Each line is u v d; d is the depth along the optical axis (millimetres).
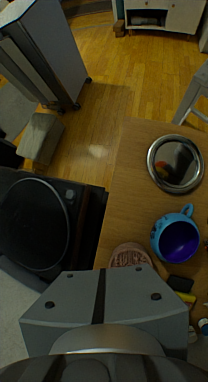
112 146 1079
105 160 1085
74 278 103
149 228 293
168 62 1008
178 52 987
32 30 402
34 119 955
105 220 314
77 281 96
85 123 1140
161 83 1017
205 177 271
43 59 572
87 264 398
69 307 60
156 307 52
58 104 1061
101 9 1246
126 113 1070
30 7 309
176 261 220
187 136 284
